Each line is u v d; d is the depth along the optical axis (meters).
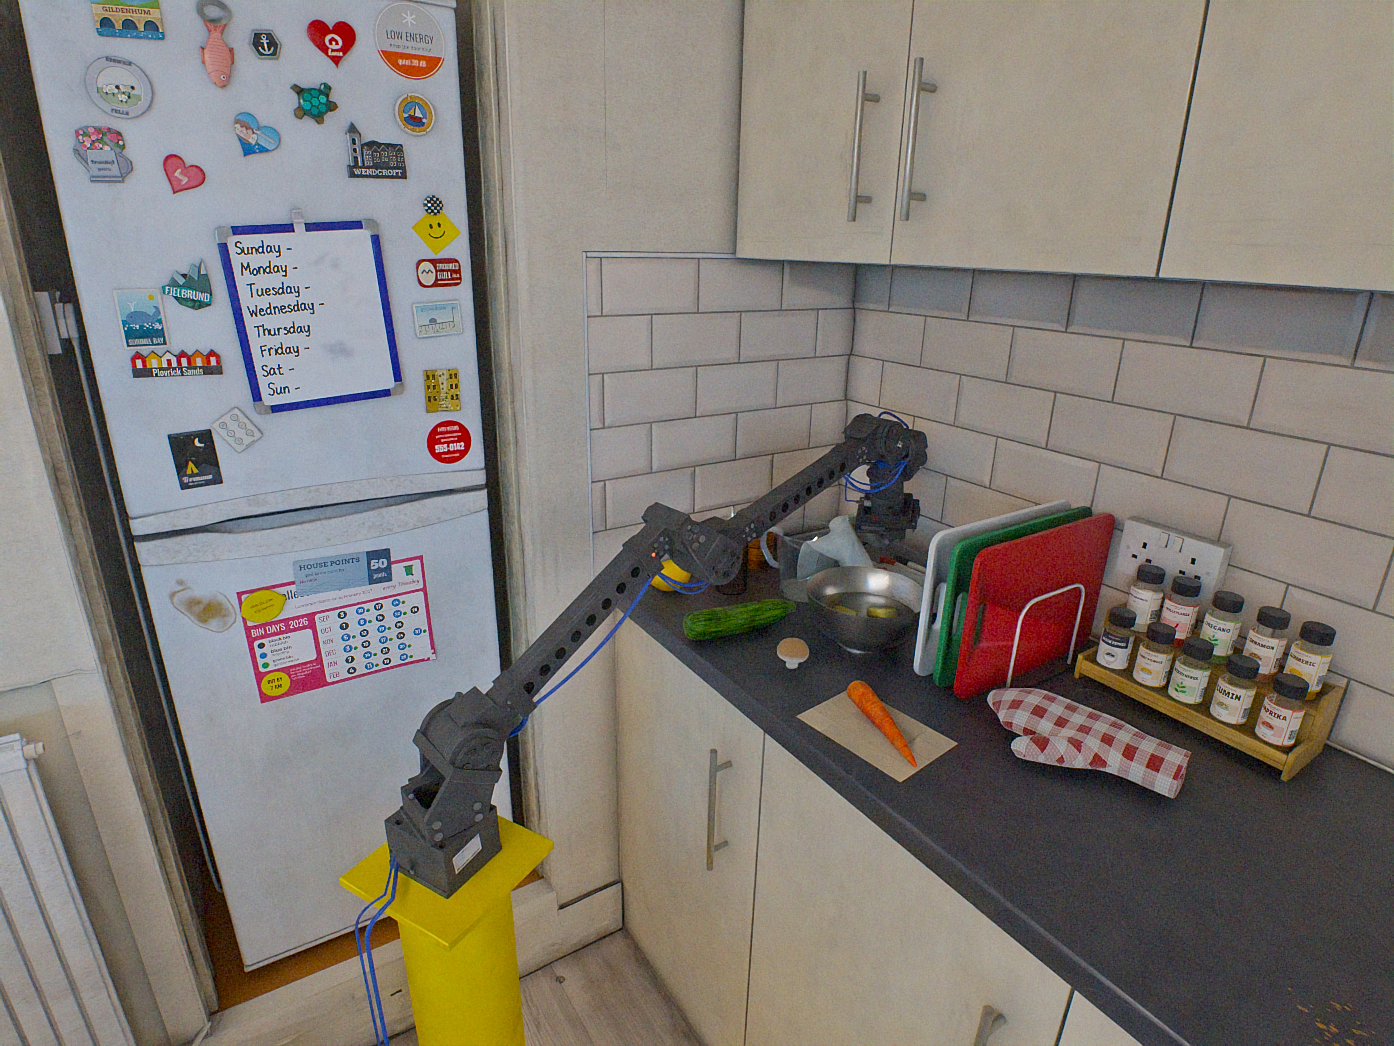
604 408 1.381
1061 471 1.289
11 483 0.941
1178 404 1.111
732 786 1.232
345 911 1.475
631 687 1.506
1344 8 0.628
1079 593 1.193
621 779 1.632
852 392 1.681
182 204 1.019
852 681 1.152
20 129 1.157
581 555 1.437
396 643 1.373
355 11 1.060
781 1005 1.215
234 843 1.315
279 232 1.084
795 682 1.147
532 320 1.253
